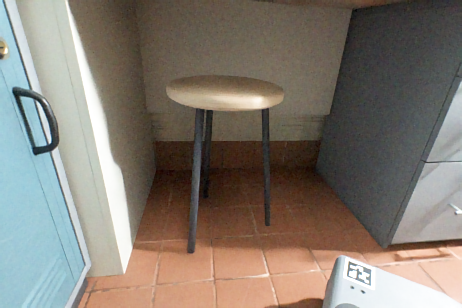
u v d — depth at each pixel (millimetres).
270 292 656
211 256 753
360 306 466
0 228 346
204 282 674
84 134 498
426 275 733
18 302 377
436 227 777
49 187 459
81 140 503
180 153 1174
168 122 1100
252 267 724
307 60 1006
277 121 1171
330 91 1078
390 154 774
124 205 690
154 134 1115
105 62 566
